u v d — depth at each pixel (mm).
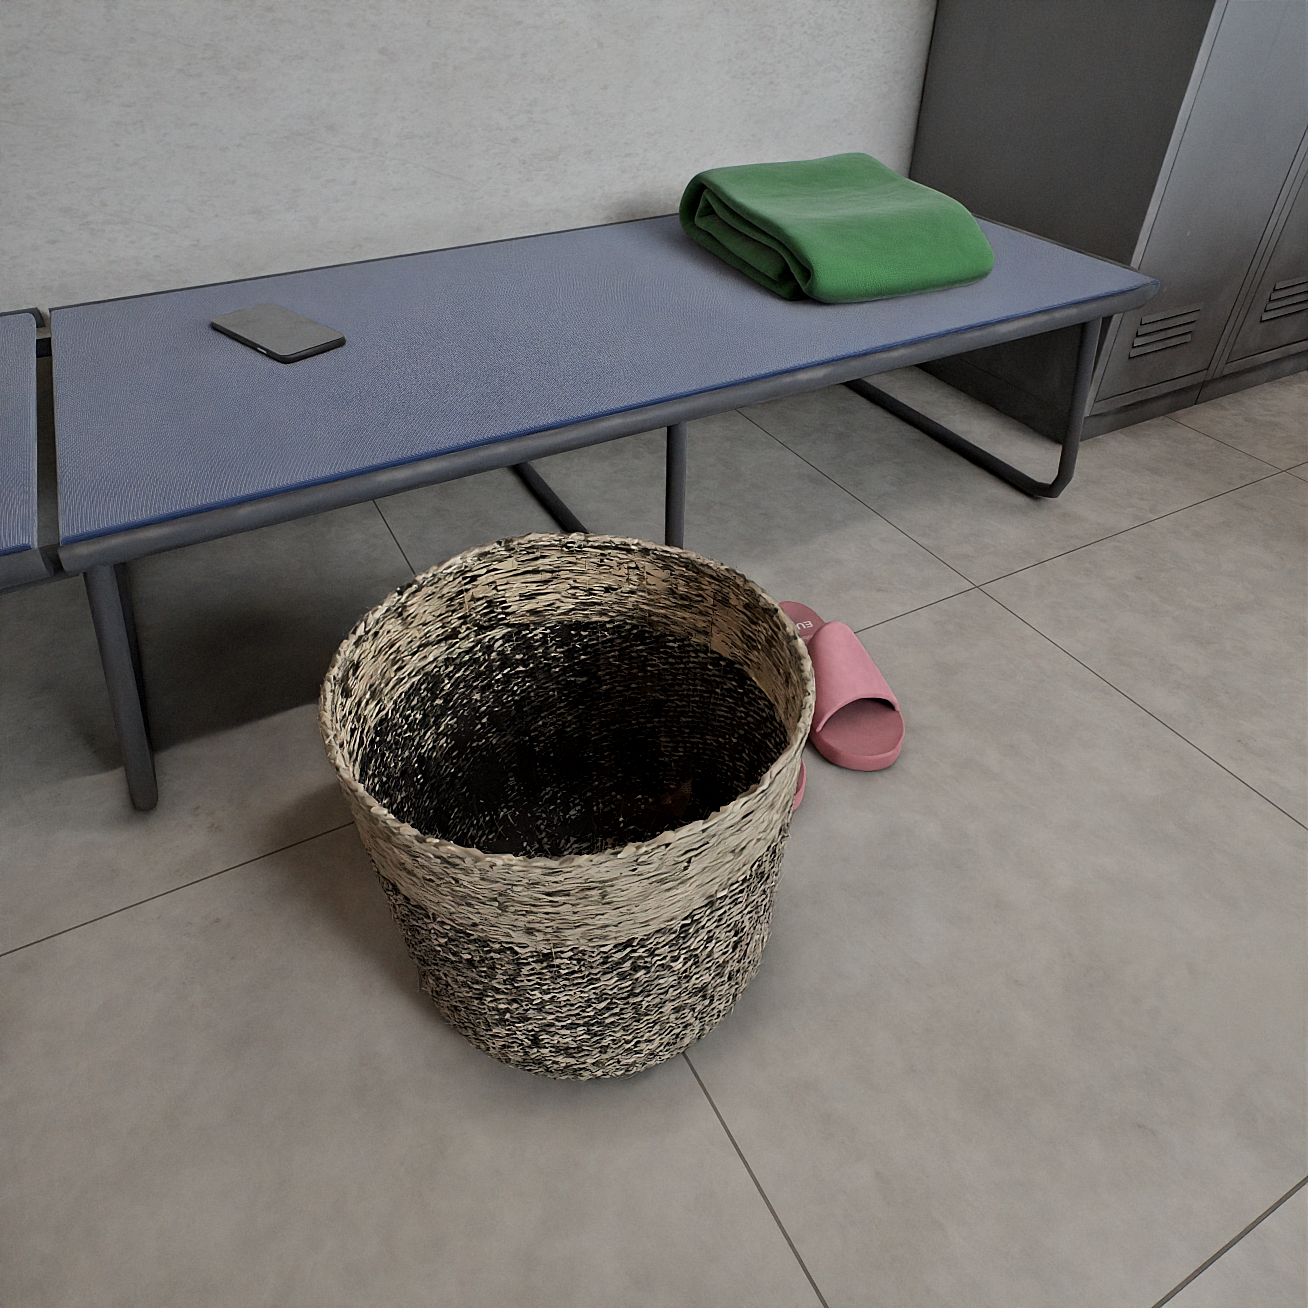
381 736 624
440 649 665
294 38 986
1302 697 940
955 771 862
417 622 635
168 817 821
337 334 900
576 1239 563
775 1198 581
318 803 834
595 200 1248
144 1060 650
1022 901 751
